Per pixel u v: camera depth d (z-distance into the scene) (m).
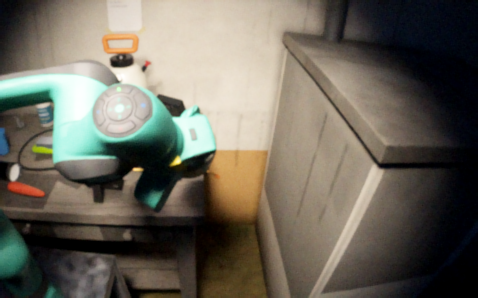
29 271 0.618
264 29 1.247
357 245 0.761
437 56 1.341
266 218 1.639
